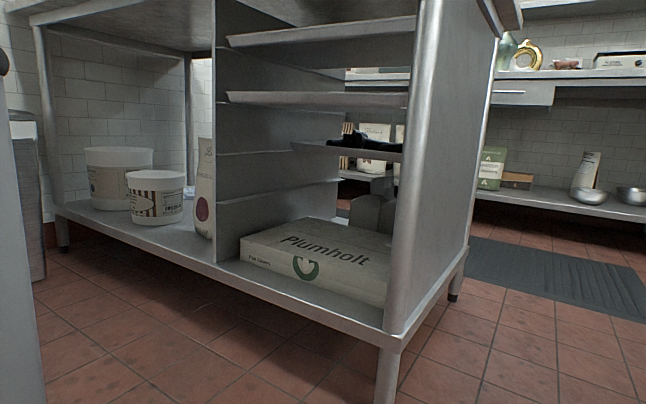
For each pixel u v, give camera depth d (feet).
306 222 3.609
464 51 2.336
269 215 3.455
